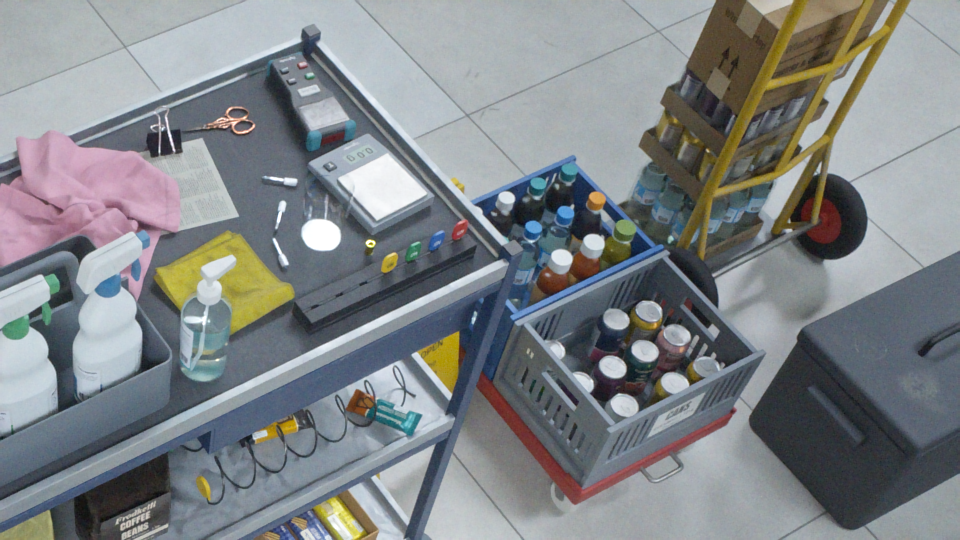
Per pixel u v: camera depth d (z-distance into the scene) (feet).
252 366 6.096
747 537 9.259
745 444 9.668
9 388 5.492
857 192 10.088
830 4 8.771
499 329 9.067
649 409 8.446
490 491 9.443
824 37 8.844
